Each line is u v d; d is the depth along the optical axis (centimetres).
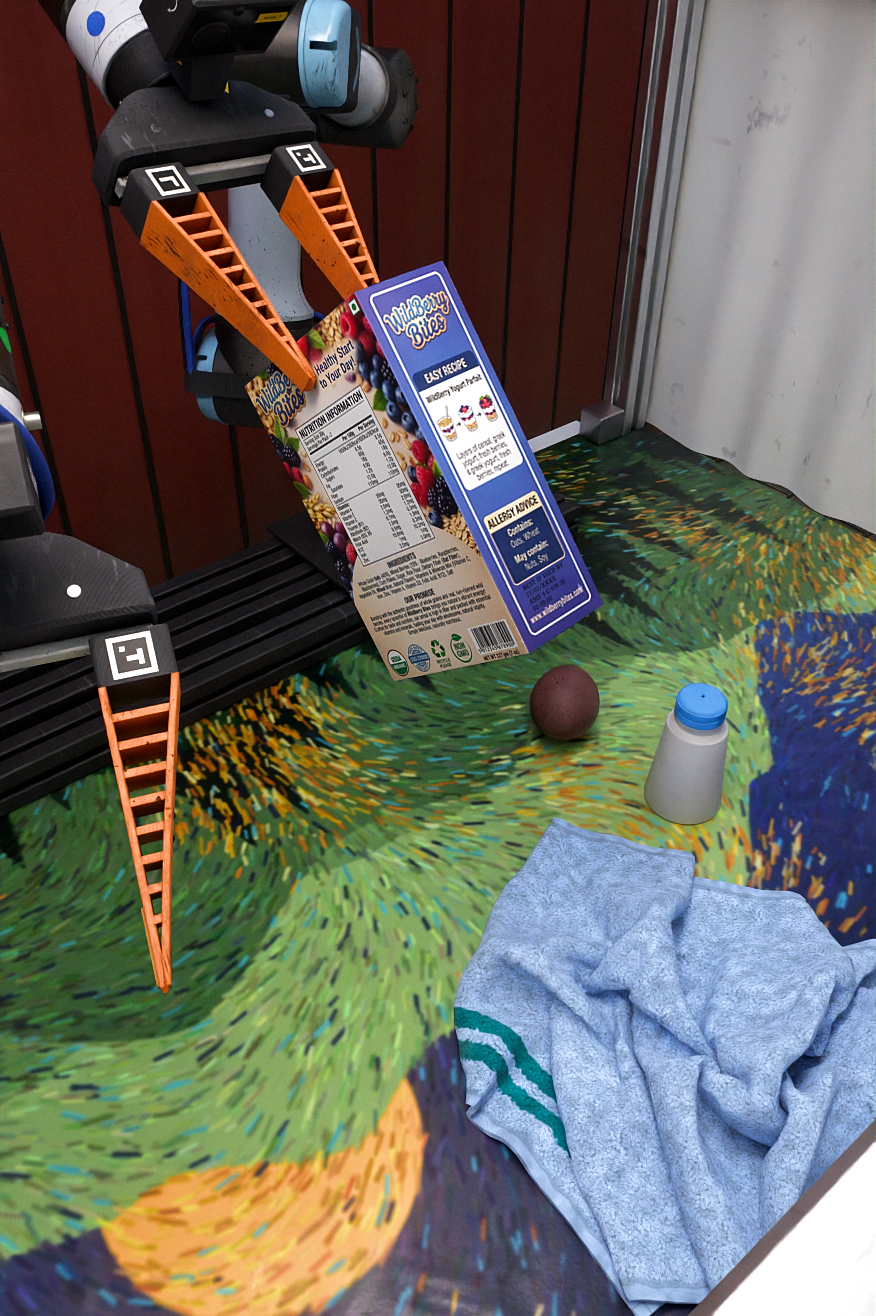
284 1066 72.0
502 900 80.6
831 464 120.5
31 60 134.9
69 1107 69.7
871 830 88.0
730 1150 66.0
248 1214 64.7
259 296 59.8
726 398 129.0
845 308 112.8
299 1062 72.2
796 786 91.7
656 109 114.8
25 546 45.6
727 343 125.3
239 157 64.2
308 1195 65.6
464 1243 63.6
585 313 223.9
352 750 94.5
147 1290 61.5
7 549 45.4
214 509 187.5
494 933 75.7
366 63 83.7
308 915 81.2
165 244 59.9
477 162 187.0
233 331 98.9
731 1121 64.9
